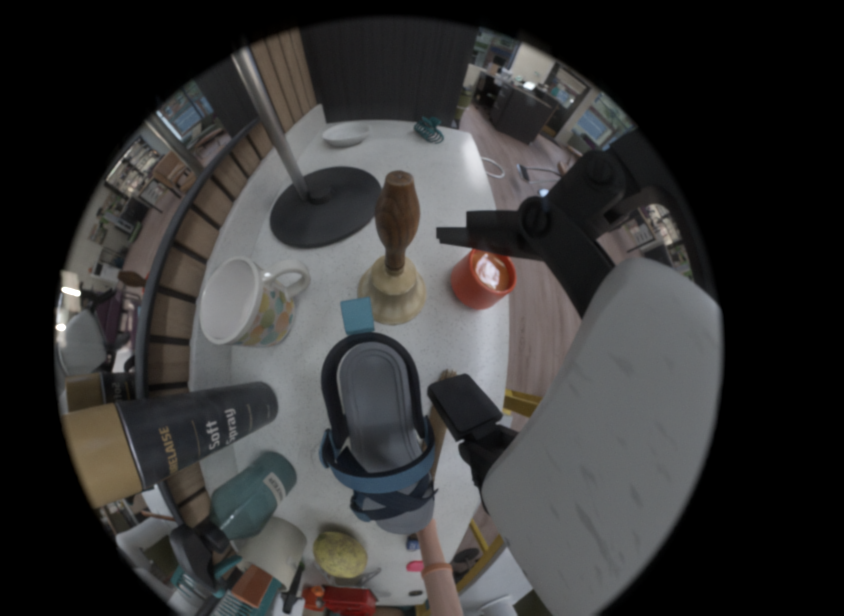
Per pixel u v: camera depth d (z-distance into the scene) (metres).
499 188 1.093
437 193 0.229
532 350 1.034
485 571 0.182
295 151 0.208
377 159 0.231
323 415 0.213
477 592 0.174
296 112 0.140
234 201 0.152
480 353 0.219
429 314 0.220
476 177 0.233
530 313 1.044
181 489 0.091
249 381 0.212
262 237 0.221
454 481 0.211
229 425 0.119
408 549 0.197
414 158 0.233
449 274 0.222
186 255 0.111
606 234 1.139
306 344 0.216
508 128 1.043
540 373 1.029
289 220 0.209
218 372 0.187
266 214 0.220
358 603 0.124
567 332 1.046
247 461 0.207
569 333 1.047
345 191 0.211
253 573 0.077
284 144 0.104
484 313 0.221
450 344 0.219
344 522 0.206
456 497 0.210
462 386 0.111
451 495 0.210
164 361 0.104
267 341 0.178
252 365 0.213
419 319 0.219
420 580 0.199
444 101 0.162
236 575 0.095
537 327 1.041
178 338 0.127
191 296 0.137
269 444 0.209
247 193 0.159
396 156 0.232
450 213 0.227
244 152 0.114
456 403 0.100
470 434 0.087
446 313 0.220
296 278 0.219
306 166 0.229
